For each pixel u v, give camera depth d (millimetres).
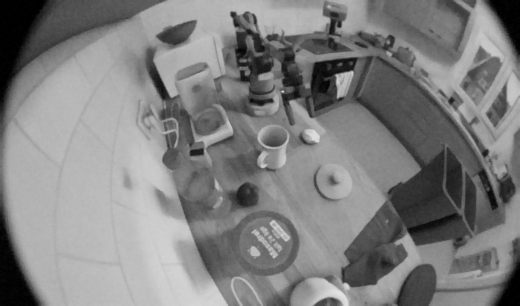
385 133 1790
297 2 1012
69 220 60
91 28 102
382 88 1559
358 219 420
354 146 1673
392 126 1731
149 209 258
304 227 420
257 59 469
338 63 1143
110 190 161
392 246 329
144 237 194
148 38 703
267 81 531
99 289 53
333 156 541
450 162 632
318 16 1224
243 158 543
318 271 350
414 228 833
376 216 416
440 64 876
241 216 440
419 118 1242
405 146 1639
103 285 62
